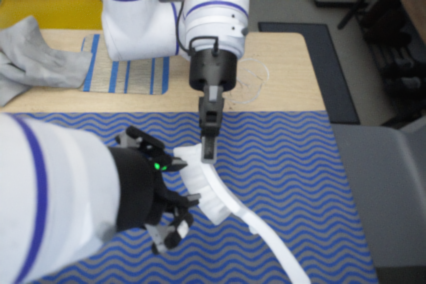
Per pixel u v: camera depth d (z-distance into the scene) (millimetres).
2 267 110
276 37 709
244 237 491
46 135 142
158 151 307
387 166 888
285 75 657
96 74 620
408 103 1564
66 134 157
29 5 1059
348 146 901
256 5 1835
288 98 629
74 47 653
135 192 195
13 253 112
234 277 463
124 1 422
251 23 1760
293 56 684
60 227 130
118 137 279
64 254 141
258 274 467
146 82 619
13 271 117
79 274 450
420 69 1407
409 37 1514
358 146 904
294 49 695
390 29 1442
